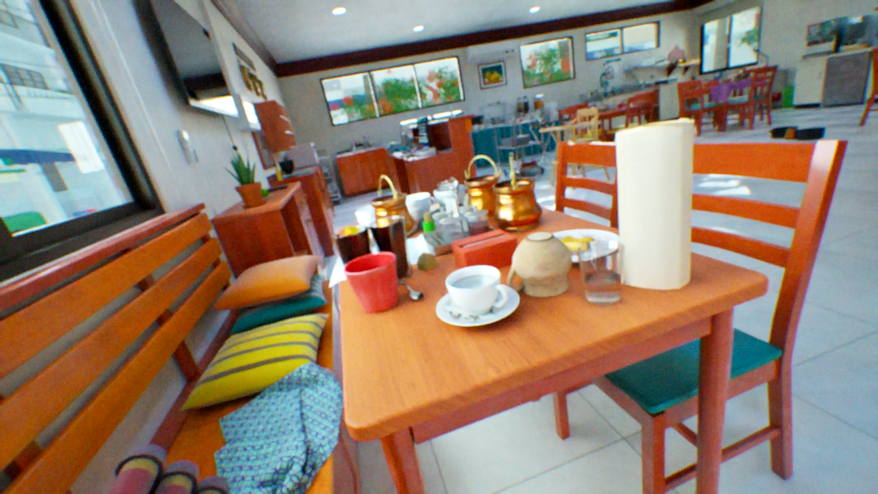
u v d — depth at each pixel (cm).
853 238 214.6
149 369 100.3
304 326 126.5
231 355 114.1
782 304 83.7
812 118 586.9
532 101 847.4
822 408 118.7
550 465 118.0
